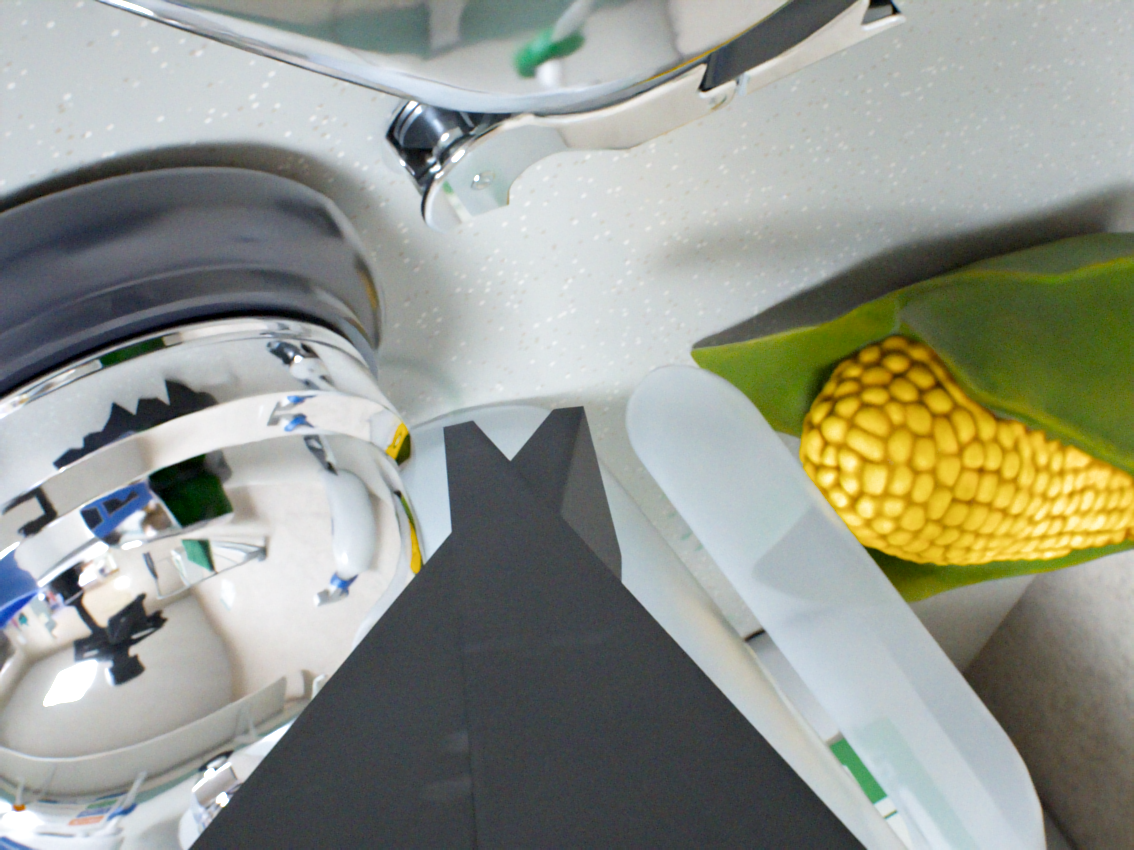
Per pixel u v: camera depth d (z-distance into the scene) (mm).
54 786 266
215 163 290
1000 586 679
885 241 427
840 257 422
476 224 339
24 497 260
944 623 677
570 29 206
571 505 111
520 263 356
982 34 381
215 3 187
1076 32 400
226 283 279
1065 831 749
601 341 394
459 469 114
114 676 261
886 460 404
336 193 312
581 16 206
